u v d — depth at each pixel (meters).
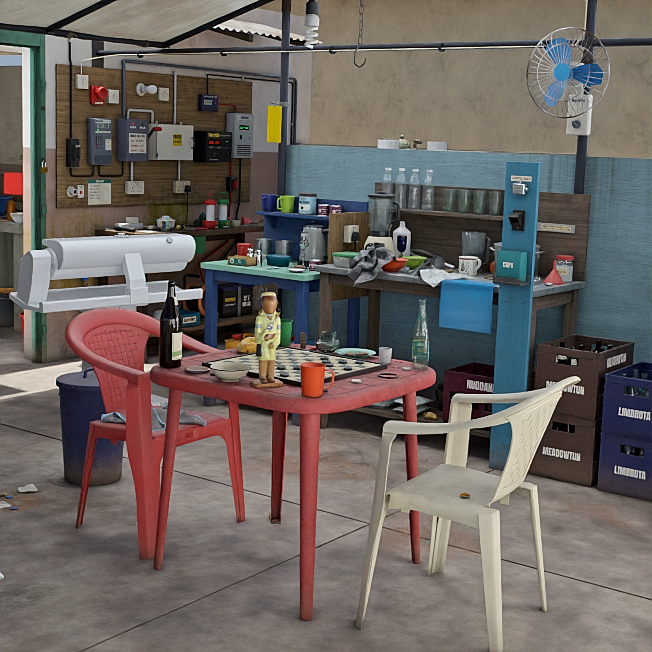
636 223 5.447
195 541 4.237
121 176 7.714
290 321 4.344
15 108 9.392
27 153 7.295
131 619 3.537
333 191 6.480
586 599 3.819
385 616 3.626
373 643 3.428
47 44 7.102
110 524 4.389
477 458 5.493
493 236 5.801
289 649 3.368
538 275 5.493
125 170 7.737
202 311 8.089
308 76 9.240
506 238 5.153
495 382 5.264
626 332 5.534
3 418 5.939
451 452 3.915
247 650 3.351
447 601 3.762
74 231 7.459
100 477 4.853
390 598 3.770
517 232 5.117
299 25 9.069
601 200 5.539
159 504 3.921
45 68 7.108
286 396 3.481
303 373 3.475
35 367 7.242
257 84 8.747
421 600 3.763
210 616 3.580
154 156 7.850
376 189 6.192
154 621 3.529
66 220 7.393
